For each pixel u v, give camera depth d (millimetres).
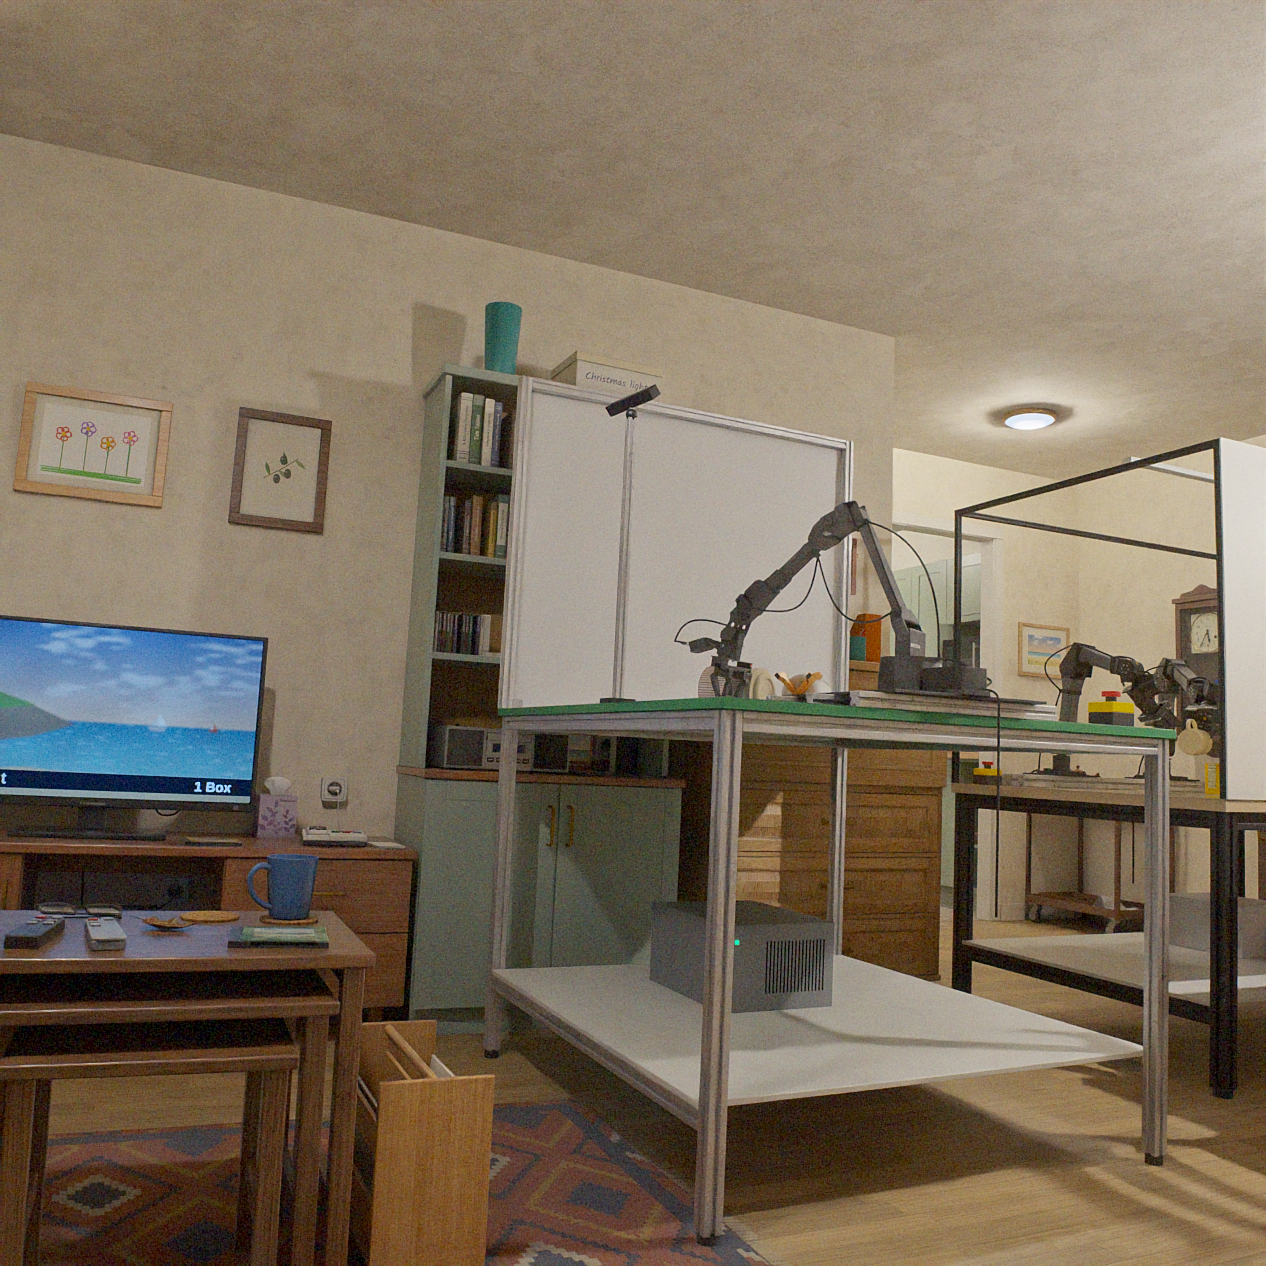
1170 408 4960
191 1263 1593
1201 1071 2931
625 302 3852
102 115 2980
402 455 3478
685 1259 1703
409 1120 1598
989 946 3511
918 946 3583
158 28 2592
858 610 4127
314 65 2726
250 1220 1650
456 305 3598
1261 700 2832
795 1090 1896
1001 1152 2258
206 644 2968
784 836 3423
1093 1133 2394
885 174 3119
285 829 3083
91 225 3163
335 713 3319
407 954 3033
